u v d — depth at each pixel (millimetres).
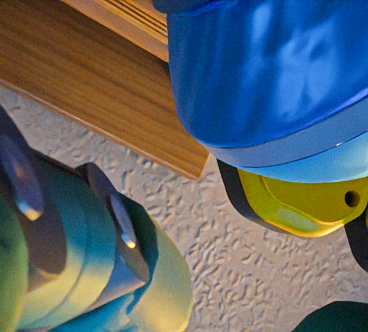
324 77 195
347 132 201
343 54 191
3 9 584
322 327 121
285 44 199
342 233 800
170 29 244
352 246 373
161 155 659
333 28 192
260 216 338
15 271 56
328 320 121
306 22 196
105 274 89
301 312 781
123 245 95
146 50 645
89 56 620
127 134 642
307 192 334
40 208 67
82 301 87
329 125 200
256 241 747
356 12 189
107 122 632
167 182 694
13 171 64
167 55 626
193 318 718
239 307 743
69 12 609
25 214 64
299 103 201
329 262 794
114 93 633
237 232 735
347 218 345
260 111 209
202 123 232
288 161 216
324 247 789
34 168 72
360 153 208
